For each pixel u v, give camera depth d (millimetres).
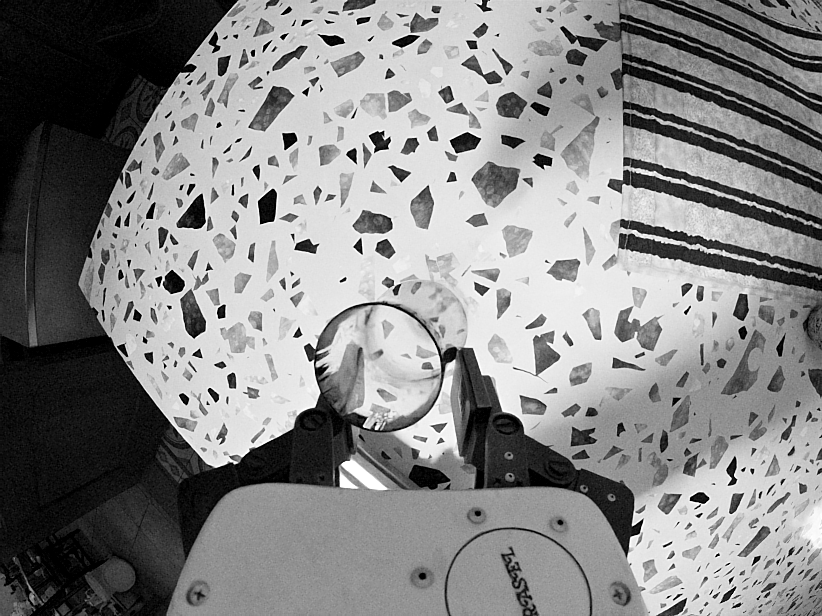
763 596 256
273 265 332
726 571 271
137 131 1178
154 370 380
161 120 345
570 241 282
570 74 263
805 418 240
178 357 368
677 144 248
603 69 256
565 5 252
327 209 316
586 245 279
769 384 251
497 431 94
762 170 228
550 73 267
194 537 61
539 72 268
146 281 369
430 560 51
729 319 258
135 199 363
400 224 306
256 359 346
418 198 301
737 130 230
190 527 63
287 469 85
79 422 723
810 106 194
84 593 1714
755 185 233
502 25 268
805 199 217
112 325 391
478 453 102
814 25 160
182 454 1282
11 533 482
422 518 60
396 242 308
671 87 240
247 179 329
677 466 279
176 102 339
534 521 59
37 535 670
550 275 288
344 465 296
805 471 241
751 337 253
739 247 245
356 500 64
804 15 162
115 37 479
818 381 233
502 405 306
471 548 54
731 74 220
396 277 311
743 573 265
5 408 423
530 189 283
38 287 552
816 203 213
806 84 187
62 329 637
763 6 186
